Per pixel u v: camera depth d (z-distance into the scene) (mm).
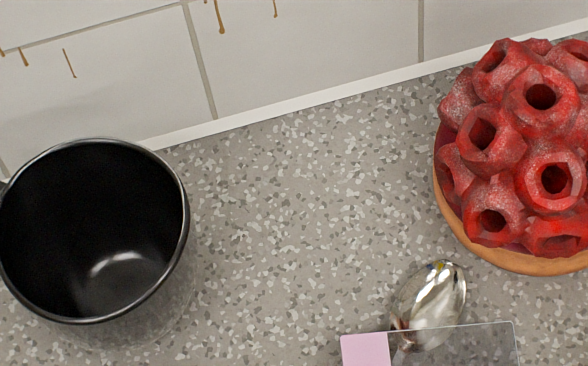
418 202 590
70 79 551
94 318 494
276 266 581
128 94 572
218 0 531
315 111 615
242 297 576
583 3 608
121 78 560
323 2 552
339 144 606
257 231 589
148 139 609
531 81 524
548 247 542
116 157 538
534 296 565
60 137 587
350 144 606
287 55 579
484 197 535
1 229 516
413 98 614
